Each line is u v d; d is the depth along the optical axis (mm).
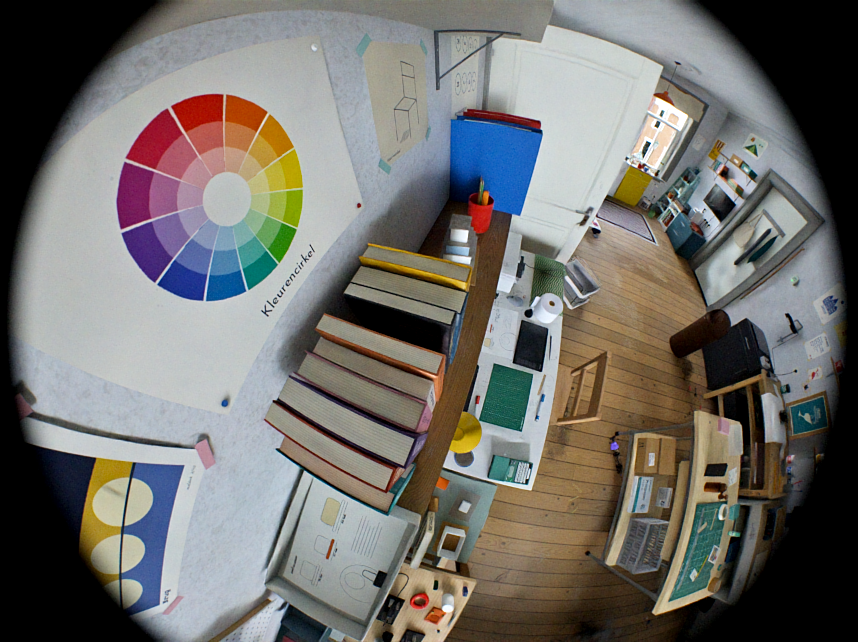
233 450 190
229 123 96
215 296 149
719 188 1400
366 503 190
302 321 283
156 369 100
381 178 347
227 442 181
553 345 1102
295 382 230
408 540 310
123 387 70
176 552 75
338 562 275
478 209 606
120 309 66
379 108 252
